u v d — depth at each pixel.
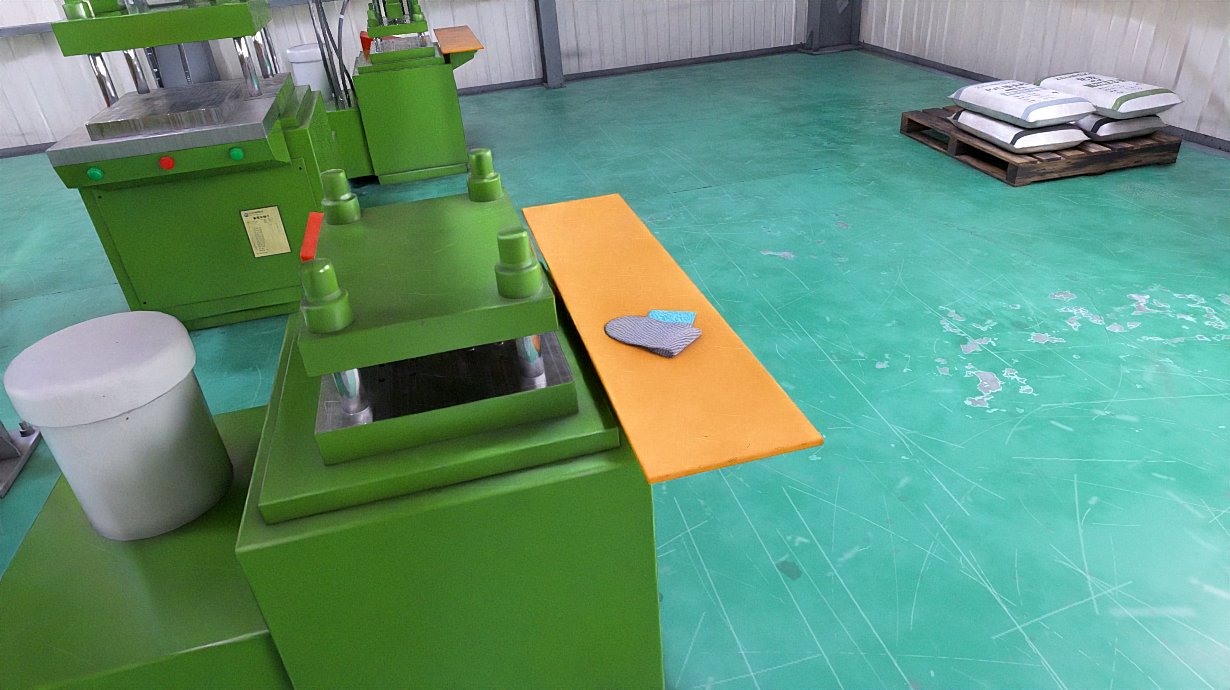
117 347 1.340
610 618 1.347
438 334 1.130
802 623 1.868
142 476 1.369
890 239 3.752
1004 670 1.719
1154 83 4.806
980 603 1.878
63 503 1.531
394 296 1.188
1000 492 2.201
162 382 1.334
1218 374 2.604
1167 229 3.608
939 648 1.780
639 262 1.586
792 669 1.762
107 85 3.066
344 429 1.155
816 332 3.047
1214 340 2.781
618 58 7.589
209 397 2.980
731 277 3.528
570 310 1.427
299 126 3.210
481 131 6.133
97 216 3.146
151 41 2.983
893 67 6.953
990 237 3.683
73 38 2.917
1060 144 4.210
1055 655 1.741
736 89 6.692
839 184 4.465
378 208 1.547
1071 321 2.970
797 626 1.862
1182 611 1.815
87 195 3.101
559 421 1.230
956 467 2.306
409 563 1.178
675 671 1.781
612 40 7.490
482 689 1.353
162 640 1.215
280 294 3.485
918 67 6.873
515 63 7.374
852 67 7.083
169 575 1.337
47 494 2.535
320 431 1.153
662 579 2.021
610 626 1.357
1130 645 1.748
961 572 1.965
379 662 1.261
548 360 1.278
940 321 3.046
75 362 1.305
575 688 1.413
